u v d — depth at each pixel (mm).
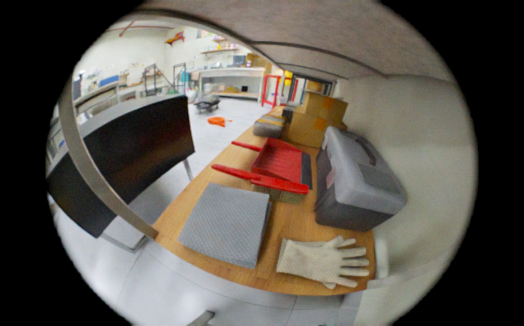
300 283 183
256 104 2339
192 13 72
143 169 293
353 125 724
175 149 398
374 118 475
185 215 290
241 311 196
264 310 206
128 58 1161
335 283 168
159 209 462
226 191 295
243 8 86
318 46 260
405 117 252
